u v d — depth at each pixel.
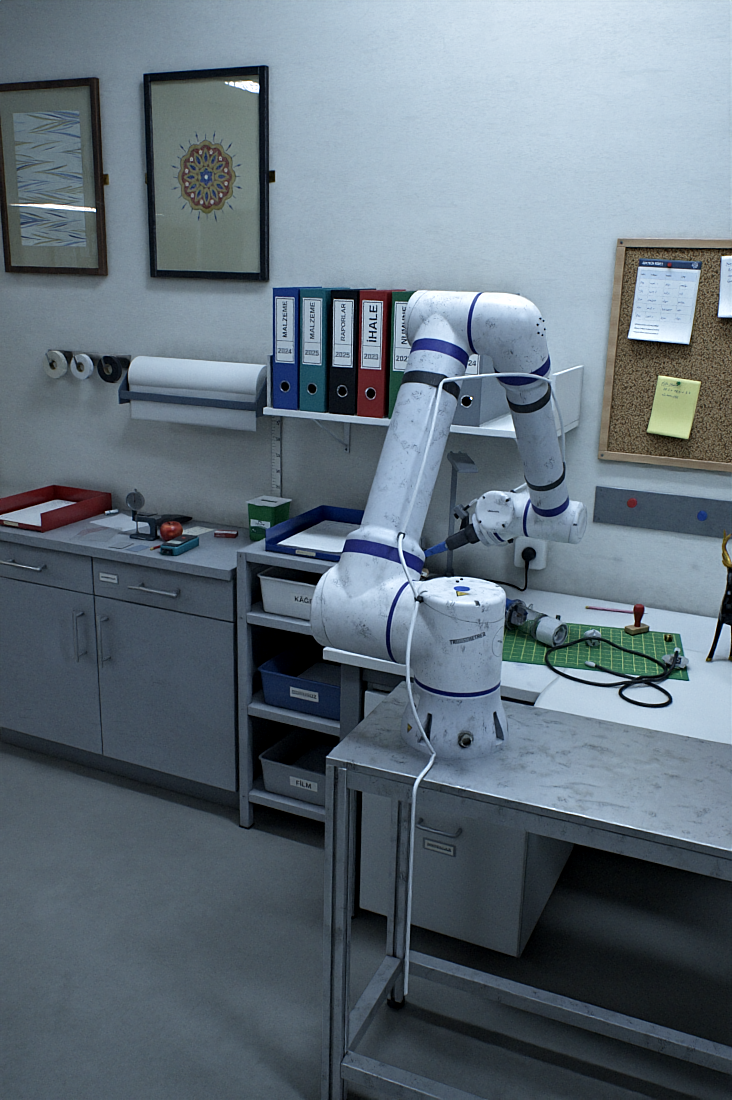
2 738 3.449
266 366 2.914
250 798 2.928
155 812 3.037
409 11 2.586
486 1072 2.086
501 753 1.781
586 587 2.757
